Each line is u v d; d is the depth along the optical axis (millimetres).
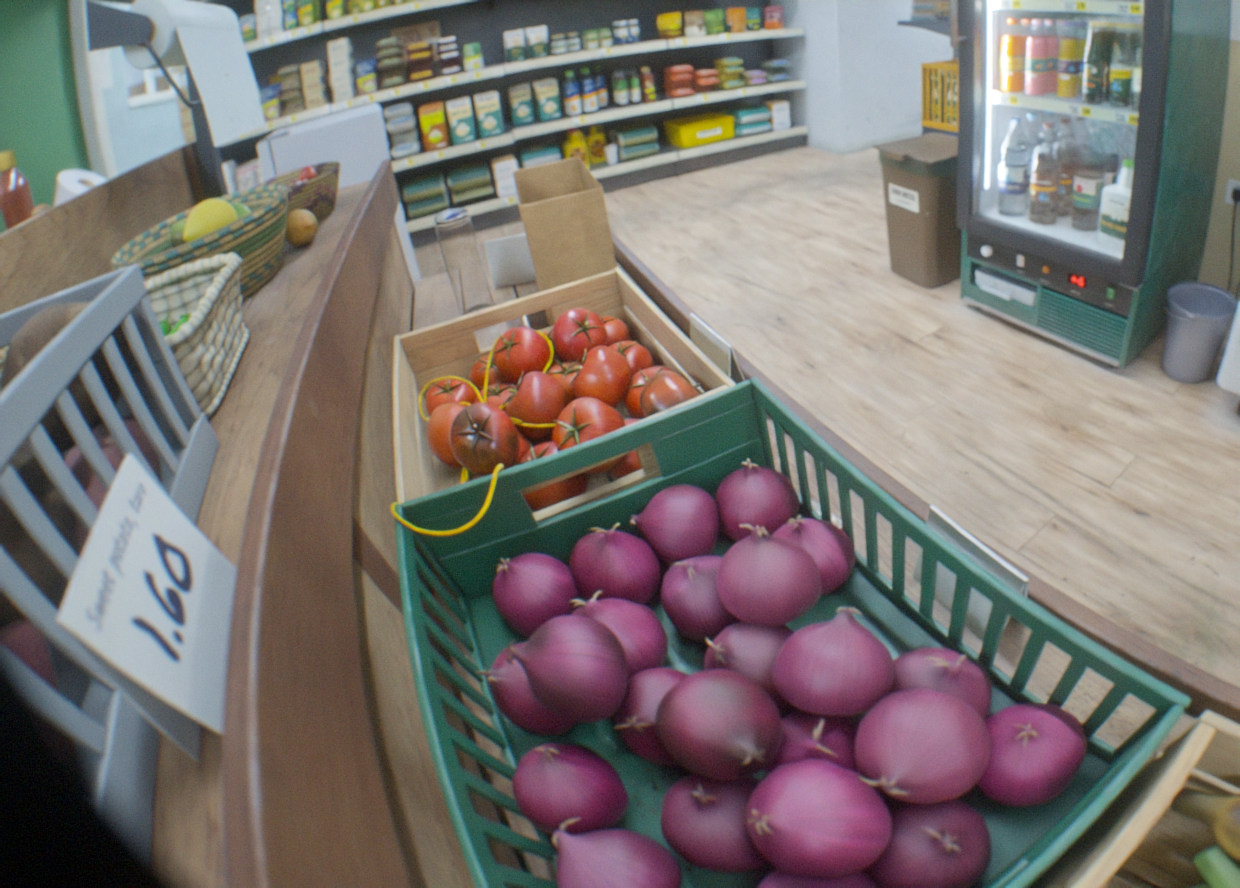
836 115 3854
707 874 129
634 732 183
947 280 2071
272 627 75
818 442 347
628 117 3611
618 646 211
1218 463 1101
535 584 264
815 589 274
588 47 2965
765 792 146
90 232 184
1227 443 1158
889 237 2136
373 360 408
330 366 253
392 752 101
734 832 136
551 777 140
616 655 203
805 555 289
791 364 1619
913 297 1993
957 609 269
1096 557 918
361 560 198
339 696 86
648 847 122
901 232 2068
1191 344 1362
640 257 2345
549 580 272
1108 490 1087
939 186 1899
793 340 1742
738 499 362
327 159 1171
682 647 281
